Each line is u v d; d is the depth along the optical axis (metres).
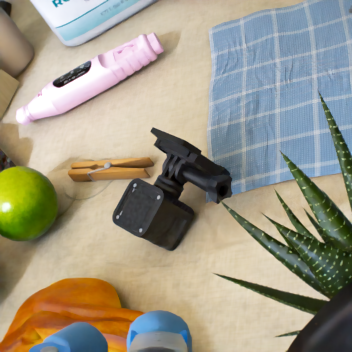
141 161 0.536
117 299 0.457
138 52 0.598
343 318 0.288
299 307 0.347
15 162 0.619
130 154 0.559
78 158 0.584
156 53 0.606
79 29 0.667
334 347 0.291
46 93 0.611
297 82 0.525
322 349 0.295
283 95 0.524
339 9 0.554
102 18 0.665
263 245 0.351
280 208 0.464
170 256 0.480
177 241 0.479
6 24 0.678
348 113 0.486
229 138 0.520
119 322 0.416
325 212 0.340
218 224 0.479
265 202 0.472
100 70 0.602
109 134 0.585
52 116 0.636
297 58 0.541
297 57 0.542
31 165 0.606
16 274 0.534
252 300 0.431
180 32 0.628
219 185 0.447
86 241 0.523
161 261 0.481
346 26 0.539
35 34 0.740
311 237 0.351
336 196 0.450
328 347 0.293
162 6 0.666
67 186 0.569
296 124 0.501
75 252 0.521
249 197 0.481
